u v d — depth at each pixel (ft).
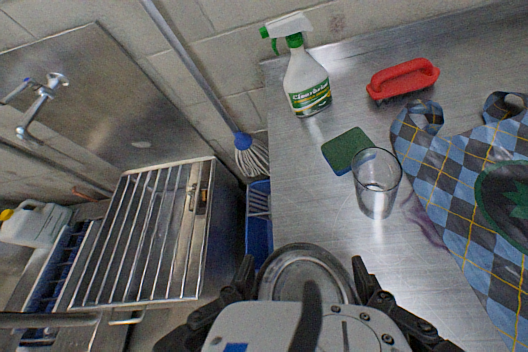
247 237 3.428
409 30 2.117
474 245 1.196
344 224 1.433
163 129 3.082
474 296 1.109
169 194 4.300
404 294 1.175
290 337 0.379
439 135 1.601
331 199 1.544
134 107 2.756
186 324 0.500
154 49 2.244
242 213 4.507
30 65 2.275
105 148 3.368
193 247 3.590
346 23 2.110
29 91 2.521
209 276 2.675
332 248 1.375
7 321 2.541
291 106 1.952
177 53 2.008
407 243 1.292
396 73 1.707
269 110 2.179
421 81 1.771
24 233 3.906
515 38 1.908
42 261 4.198
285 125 2.022
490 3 1.962
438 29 2.119
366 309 0.442
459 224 1.270
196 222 3.824
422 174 1.435
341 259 1.330
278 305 0.460
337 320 0.412
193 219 2.979
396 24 2.131
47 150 3.444
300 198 1.605
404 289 1.185
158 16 1.783
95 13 1.968
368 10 2.026
